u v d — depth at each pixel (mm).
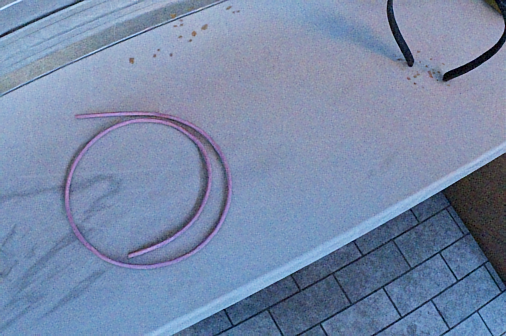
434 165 404
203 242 367
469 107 431
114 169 393
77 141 403
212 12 466
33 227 369
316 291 1374
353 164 402
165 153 400
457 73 426
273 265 365
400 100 431
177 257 362
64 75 431
